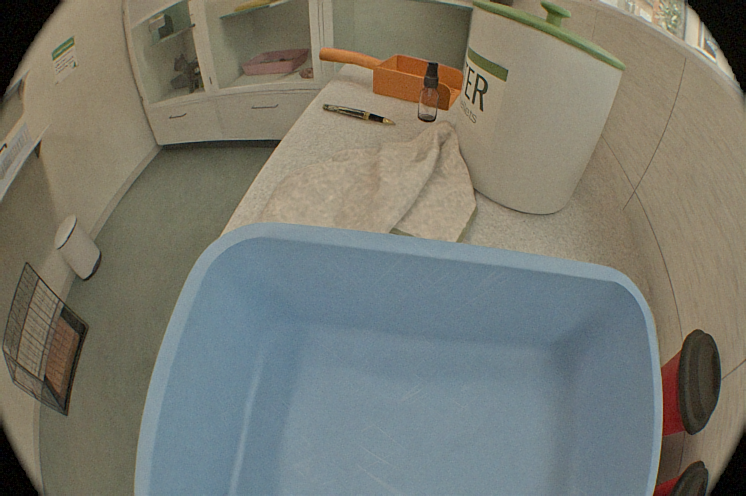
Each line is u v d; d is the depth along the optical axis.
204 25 1.037
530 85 0.198
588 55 0.146
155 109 1.525
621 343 0.157
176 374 0.126
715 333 0.111
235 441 0.171
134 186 1.689
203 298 0.154
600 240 0.293
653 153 0.240
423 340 0.224
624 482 0.093
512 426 0.184
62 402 0.730
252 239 0.170
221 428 0.159
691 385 0.093
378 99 0.454
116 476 0.632
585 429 0.164
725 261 0.107
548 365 0.210
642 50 0.189
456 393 0.202
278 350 0.219
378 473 0.169
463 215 0.283
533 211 0.300
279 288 0.203
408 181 0.279
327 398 0.200
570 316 0.186
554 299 0.175
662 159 0.221
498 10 0.166
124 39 0.991
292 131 0.396
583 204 0.328
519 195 0.289
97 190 1.348
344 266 0.179
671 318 0.199
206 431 0.143
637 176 0.288
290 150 0.368
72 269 1.186
